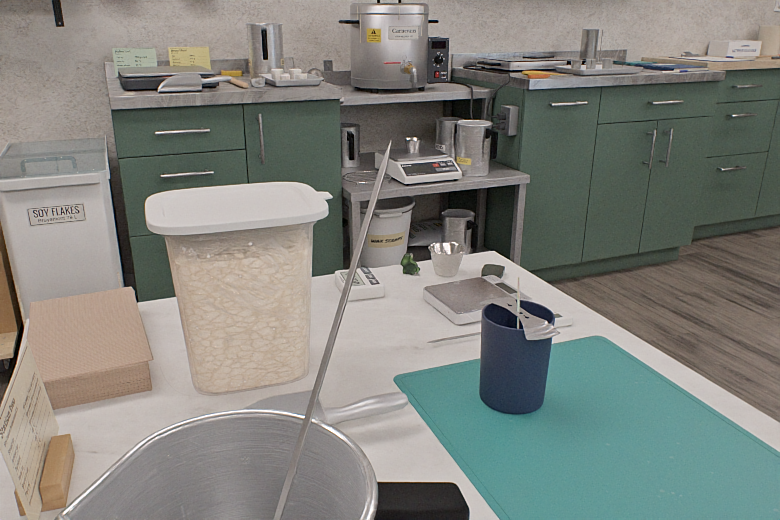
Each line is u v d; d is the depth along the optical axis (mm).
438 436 662
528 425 680
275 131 2218
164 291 2256
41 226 2008
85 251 2081
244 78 2520
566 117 2642
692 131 2919
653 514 560
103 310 860
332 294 998
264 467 337
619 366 794
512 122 2602
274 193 765
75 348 763
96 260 2103
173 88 2053
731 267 3150
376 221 2591
